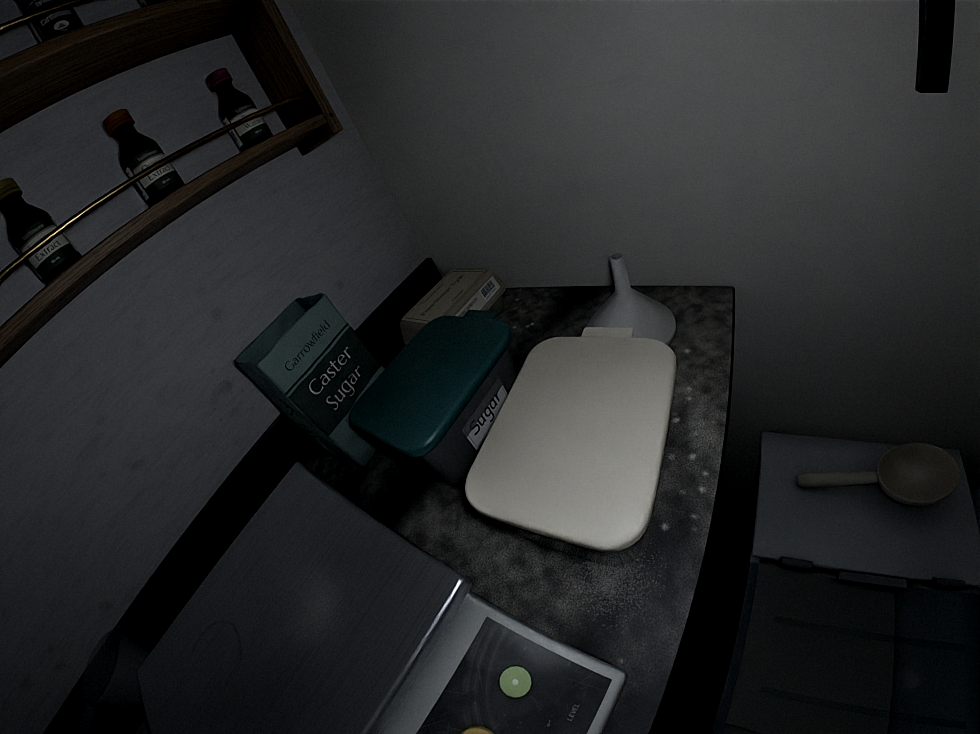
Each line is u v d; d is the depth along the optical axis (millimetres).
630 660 184
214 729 146
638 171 367
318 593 215
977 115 141
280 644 190
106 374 274
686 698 619
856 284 308
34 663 169
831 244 299
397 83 415
